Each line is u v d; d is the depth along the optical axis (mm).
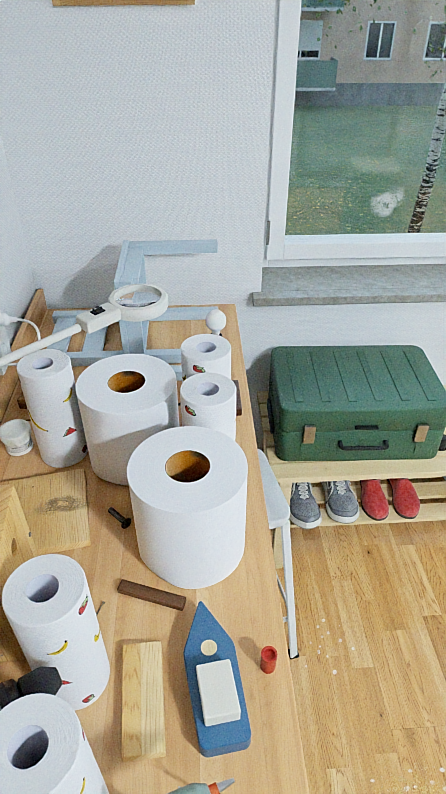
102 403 1028
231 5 1299
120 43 1335
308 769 1486
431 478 2346
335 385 1690
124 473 1103
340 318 1858
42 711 566
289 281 1833
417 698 1633
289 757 742
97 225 1614
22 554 834
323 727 1571
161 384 1075
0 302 1411
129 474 884
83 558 996
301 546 2071
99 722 777
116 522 1062
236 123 1463
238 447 934
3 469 1173
